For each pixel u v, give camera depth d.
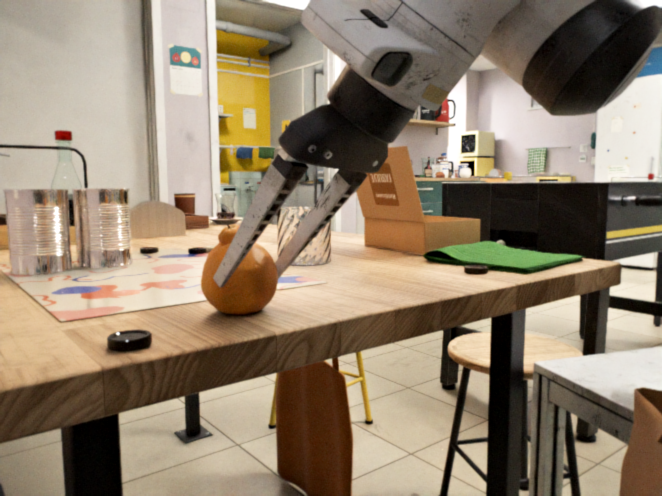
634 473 0.458
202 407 2.132
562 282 0.701
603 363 0.928
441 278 0.677
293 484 1.585
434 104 0.392
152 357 0.377
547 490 0.928
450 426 1.955
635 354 0.976
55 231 0.714
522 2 0.399
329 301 0.550
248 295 0.474
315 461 1.468
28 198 0.692
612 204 1.741
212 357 0.402
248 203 6.845
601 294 1.785
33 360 0.371
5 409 0.321
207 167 3.482
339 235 1.232
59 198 0.717
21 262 0.701
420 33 0.356
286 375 1.564
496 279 0.668
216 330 0.444
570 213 1.821
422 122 4.372
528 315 3.570
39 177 2.967
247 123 6.744
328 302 0.545
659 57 5.159
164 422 1.999
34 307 0.529
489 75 7.259
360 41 0.325
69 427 0.452
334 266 0.778
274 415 1.940
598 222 1.750
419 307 0.537
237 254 0.446
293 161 0.400
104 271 0.735
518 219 1.977
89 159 3.116
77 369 0.352
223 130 6.556
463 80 7.262
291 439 1.568
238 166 6.721
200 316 0.490
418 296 0.571
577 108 0.418
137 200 3.304
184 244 1.067
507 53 0.423
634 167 5.301
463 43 0.363
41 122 2.950
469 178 4.331
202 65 3.402
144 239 1.166
